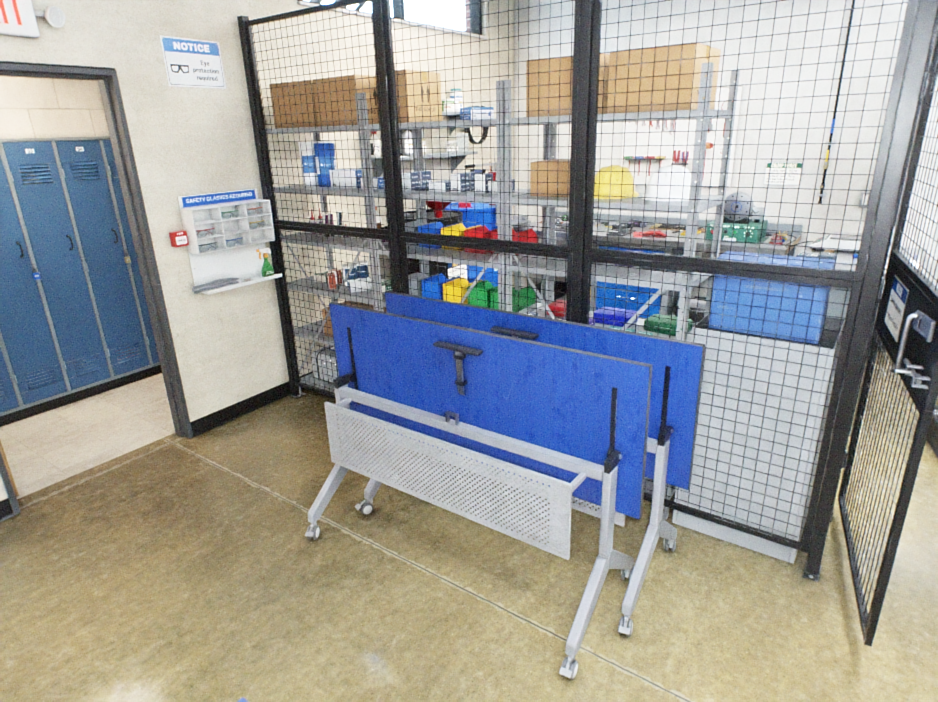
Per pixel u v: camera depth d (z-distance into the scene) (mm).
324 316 3989
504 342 2215
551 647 2161
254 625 2298
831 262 2118
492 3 5514
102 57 3002
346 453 2628
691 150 5216
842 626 2213
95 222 4224
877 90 4371
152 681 2073
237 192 3733
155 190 3328
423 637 2220
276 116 3680
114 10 3009
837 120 4563
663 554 2613
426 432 2639
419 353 2500
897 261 2271
